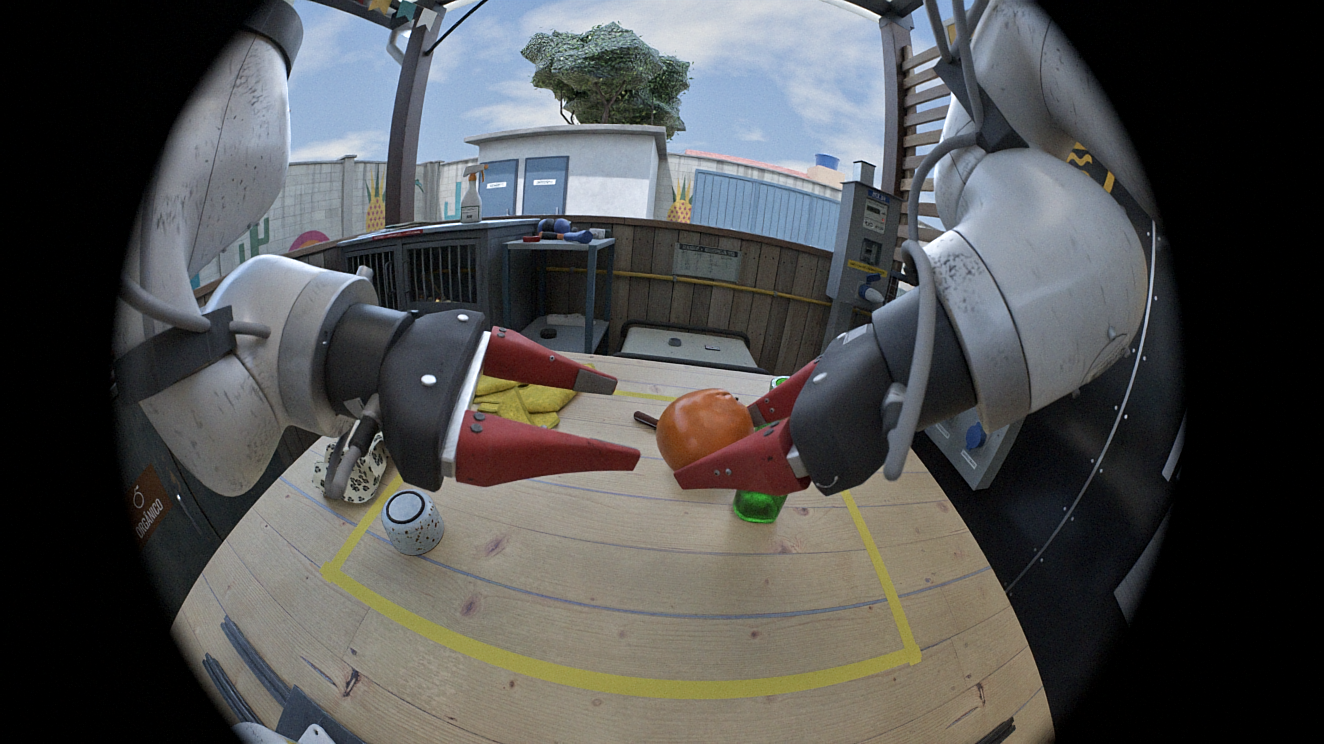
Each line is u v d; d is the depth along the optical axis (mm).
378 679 137
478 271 1057
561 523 347
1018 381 59
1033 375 54
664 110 8171
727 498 405
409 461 97
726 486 149
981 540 632
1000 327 60
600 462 143
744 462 127
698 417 177
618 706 178
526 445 119
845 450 95
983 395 69
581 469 141
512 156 5123
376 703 116
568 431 500
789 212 7398
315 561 204
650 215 6717
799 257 1459
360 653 149
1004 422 70
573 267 1539
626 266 1541
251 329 62
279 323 76
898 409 85
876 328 108
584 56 5833
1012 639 139
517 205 5556
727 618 258
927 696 137
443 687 157
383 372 102
